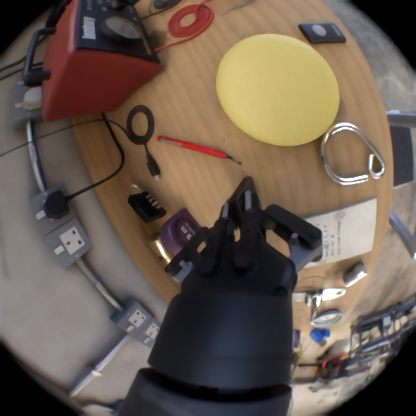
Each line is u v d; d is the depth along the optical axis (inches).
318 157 6.31
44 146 8.13
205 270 3.83
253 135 6.57
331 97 4.01
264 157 7.68
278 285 2.73
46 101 4.29
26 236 6.28
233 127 7.70
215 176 9.45
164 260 14.02
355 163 5.29
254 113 6.00
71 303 7.99
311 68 3.79
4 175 4.73
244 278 3.38
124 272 13.57
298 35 3.52
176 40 6.14
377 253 5.75
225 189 9.53
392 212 12.60
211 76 6.78
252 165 8.17
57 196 7.59
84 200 11.53
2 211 4.50
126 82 6.98
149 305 14.81
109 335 9.53
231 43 5.31
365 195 5.49
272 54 4.23
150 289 15.60
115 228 12.84
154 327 12.66
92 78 4.85
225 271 3.88
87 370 5.16
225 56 5.17
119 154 12.50
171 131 9.38
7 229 4.75
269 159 7.61
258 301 2.13
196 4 3.98
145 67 6.29
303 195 7.49
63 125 9.61
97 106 7.87
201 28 5.11
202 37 5.59
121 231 13.13
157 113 9.20
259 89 5.37
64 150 9.95
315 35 2.85
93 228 11.89
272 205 4.97
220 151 8.44
